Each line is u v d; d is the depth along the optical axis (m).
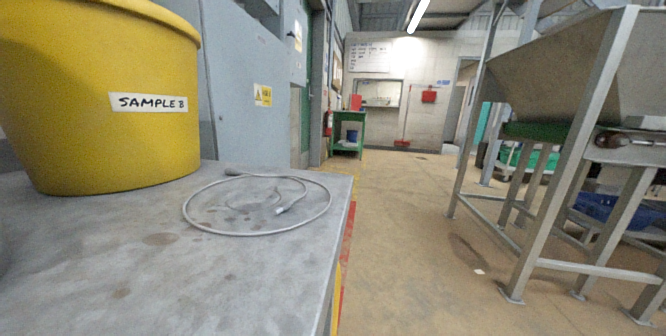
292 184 0.333
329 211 0.249
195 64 0.336
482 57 2.774
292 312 0.122
